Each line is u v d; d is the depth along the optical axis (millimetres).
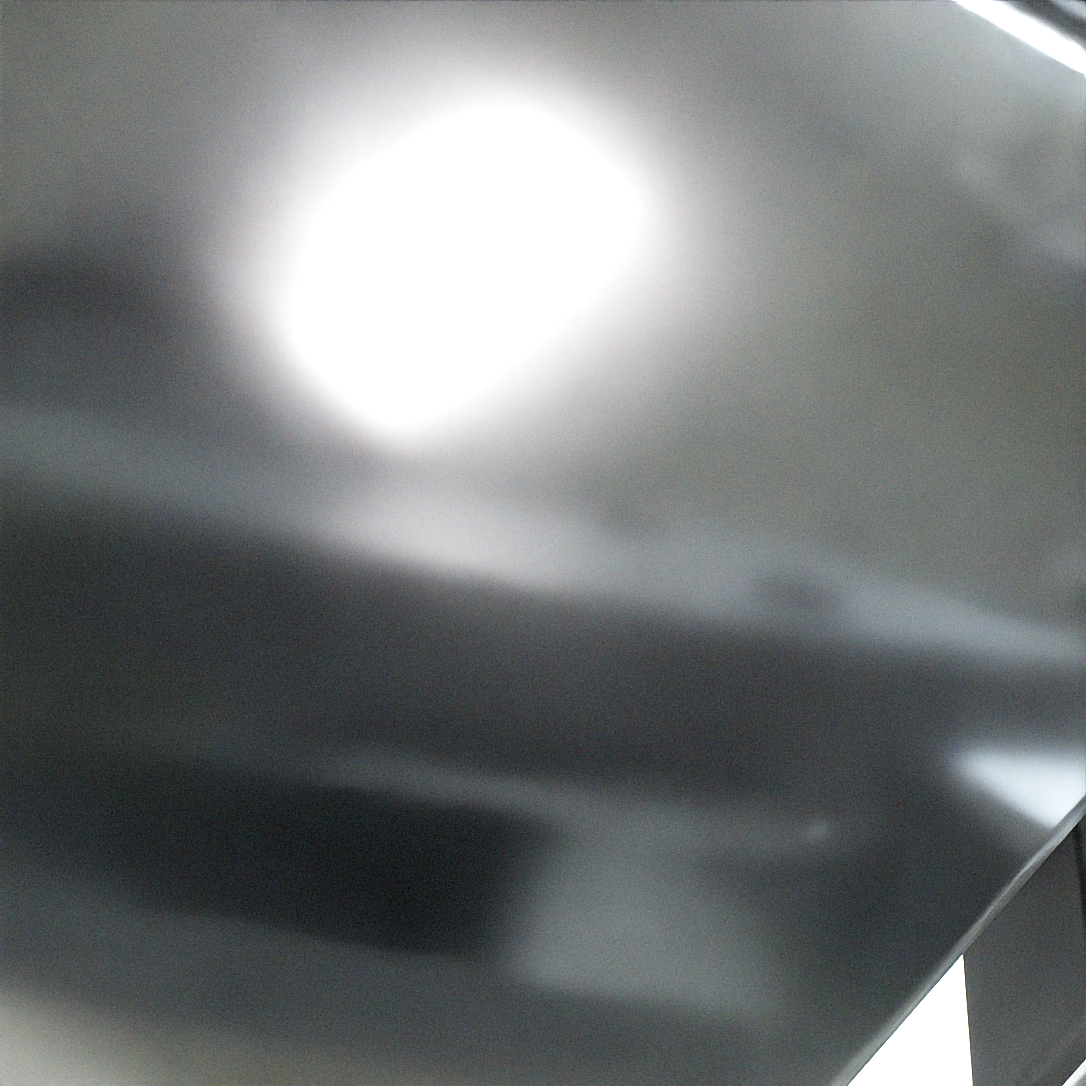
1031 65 85
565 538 94
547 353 90
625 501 93
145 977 104
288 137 86
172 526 93
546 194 87
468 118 85
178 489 92
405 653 96
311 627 96
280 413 91
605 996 106
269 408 91
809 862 102
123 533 93
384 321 89
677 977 105
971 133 86
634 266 88
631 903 103
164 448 92
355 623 96
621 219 87
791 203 87
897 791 101
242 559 94
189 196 87
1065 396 92
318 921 103
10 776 99
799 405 91
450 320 89
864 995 106
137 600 95
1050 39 85
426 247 88
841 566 95
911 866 103
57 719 98
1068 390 91
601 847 102
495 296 89
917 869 103
